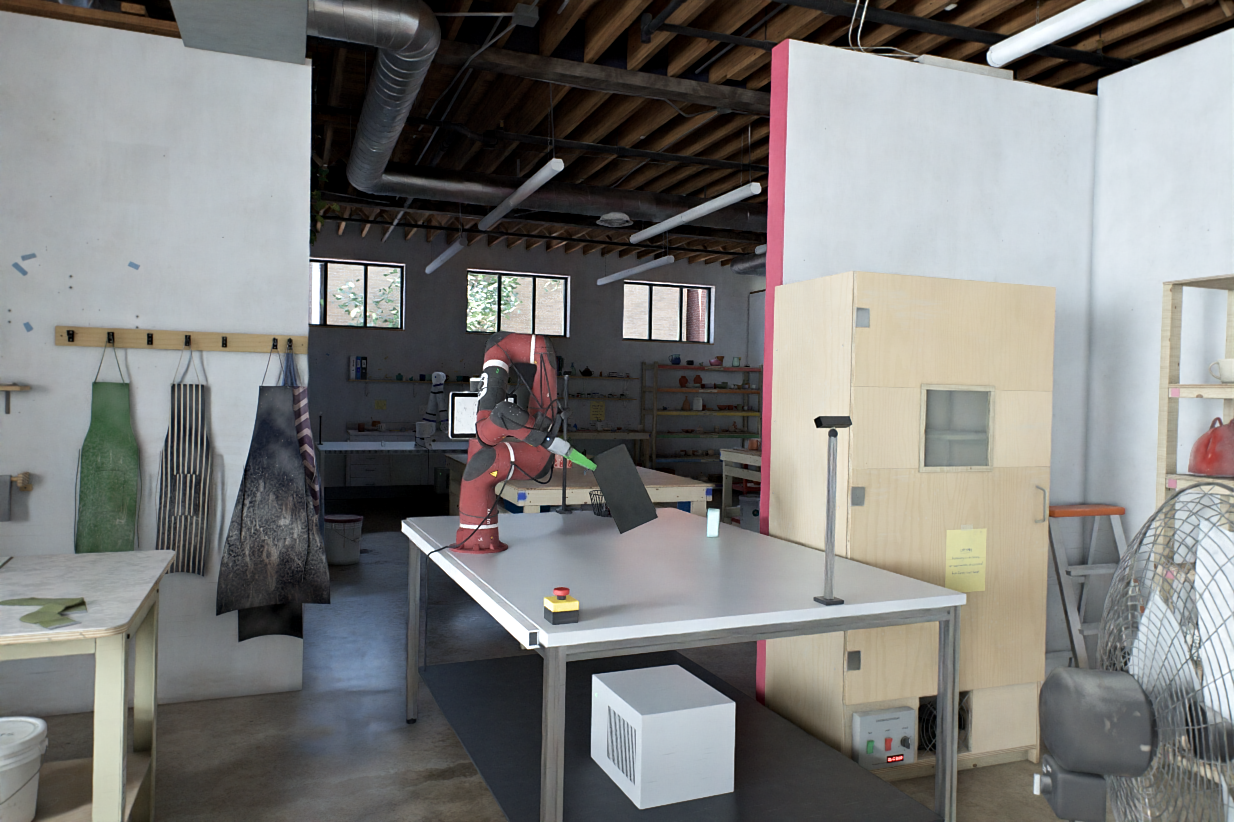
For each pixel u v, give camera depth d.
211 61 3.932
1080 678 1.346
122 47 3.808
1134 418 4.062
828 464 2.381
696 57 5.006
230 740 3.539
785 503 3.530
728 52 5.223
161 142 3.869
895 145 3.858
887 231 3.854
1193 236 3.815
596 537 3.362
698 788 2.616
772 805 2.585
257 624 3.977
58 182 3.735
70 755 3.378
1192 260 3.817
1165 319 3.465
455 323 11.677
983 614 3.353
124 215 3.825
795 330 3.478
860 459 3.134
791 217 3.678
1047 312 3.431
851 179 3.780
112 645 2.261
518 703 3.370
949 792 2.540
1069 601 3.767
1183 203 3.859
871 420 3.147
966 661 3.329
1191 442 3.808
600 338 12.419
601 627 2.086
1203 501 3.756
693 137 6.942
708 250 11.308
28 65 3.688
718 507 11.031
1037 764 3.481
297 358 4.090
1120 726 1.292
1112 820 3.037
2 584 2.492
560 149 7.533
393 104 4.711
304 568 3.977
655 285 12.845
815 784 2.730
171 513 3.865
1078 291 4.263
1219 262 3.708
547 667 2.046
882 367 3.159
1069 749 1.317
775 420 3.611
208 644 3.986
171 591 3.926
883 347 3.158
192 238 3.921
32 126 3.698
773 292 3.717
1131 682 1.333
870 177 3.815
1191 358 3.813
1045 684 1.394
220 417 3.979
